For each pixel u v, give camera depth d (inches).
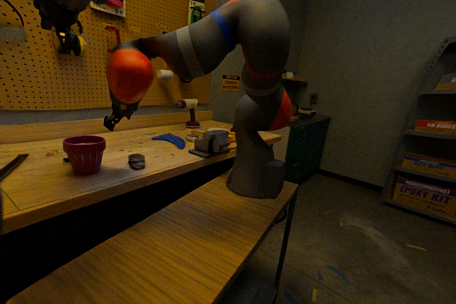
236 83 94.79
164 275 22.59
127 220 70.11
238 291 46.18
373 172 121.45
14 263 51.56
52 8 26.36
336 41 121.68
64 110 50.21
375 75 113.52
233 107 97.43
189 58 23.44
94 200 29.78
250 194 38.89
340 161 131.13
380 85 112.95
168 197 73.59
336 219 92.75
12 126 43.89
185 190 67.44
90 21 49.08
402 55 106.43
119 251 25.10
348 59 119.67
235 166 40.99
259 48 21.98
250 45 22.51
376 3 109.52
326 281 62.43
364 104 118.72
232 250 26.73
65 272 22.14
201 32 23.03
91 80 52.04
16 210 24.67
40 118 47.34
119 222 68.09
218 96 88.35
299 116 109.21
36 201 26.27
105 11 49.87
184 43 23.03
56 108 48.14
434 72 102.00
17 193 27.76
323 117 120.44
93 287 20.75
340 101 125.73
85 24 48.53
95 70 52.17
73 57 48.26
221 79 87.33
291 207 46.84
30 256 52.93
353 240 80.45
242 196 39.28
